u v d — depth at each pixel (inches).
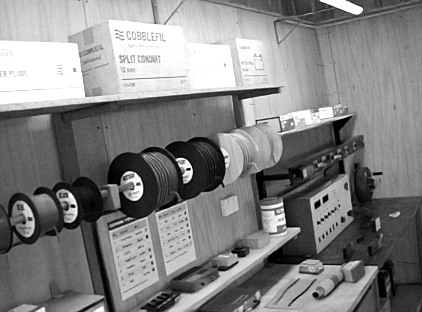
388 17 137.04
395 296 135.69
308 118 115.46
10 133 56.28
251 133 87.33
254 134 87.02
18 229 48.19
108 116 70.64
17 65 44.65
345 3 107.09
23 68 45.24
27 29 59.68
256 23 115.05
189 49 70.17
